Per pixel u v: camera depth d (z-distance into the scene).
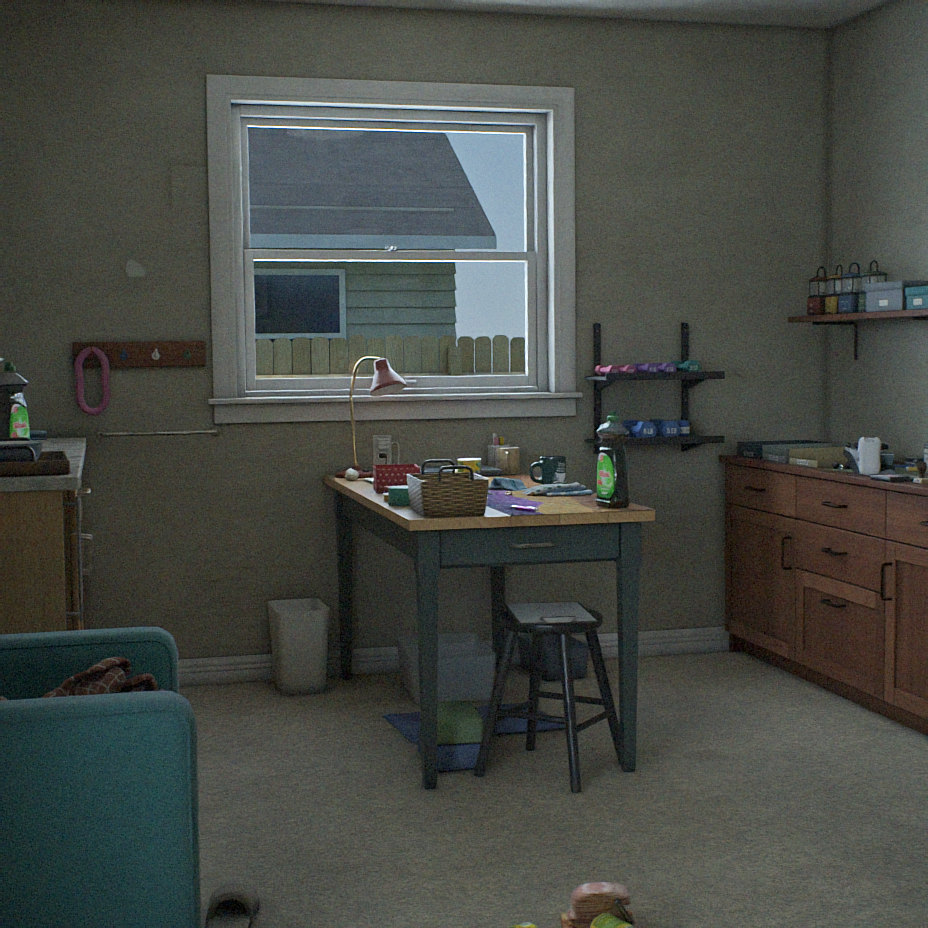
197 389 5.171
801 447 5.458
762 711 4.759
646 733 4.500
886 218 5.308
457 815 3.720
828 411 5.772
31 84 4.962
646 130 5.514
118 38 5.021
